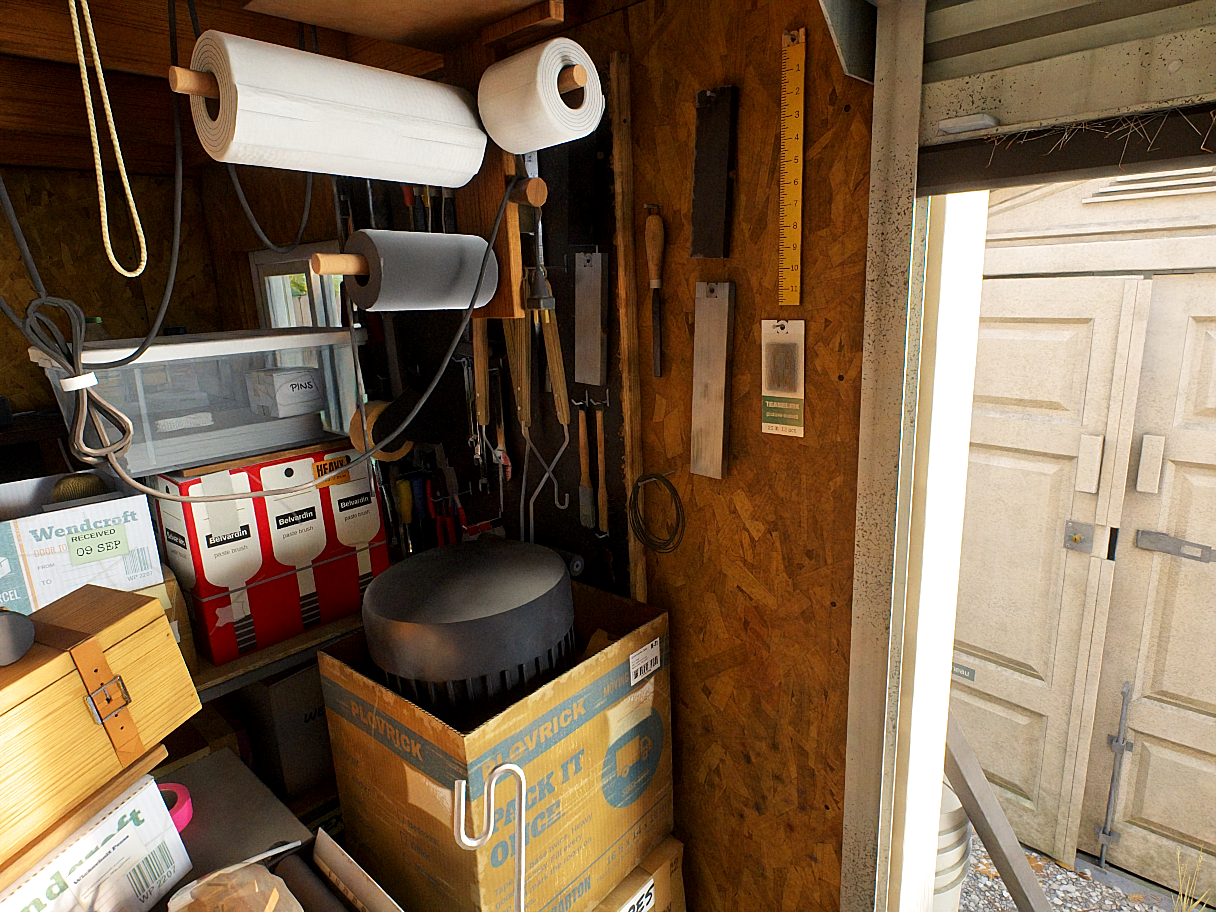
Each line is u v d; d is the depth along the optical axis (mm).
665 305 1065
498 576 1011
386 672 970
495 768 814
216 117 697
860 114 821
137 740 839
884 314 786
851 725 921
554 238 1157
